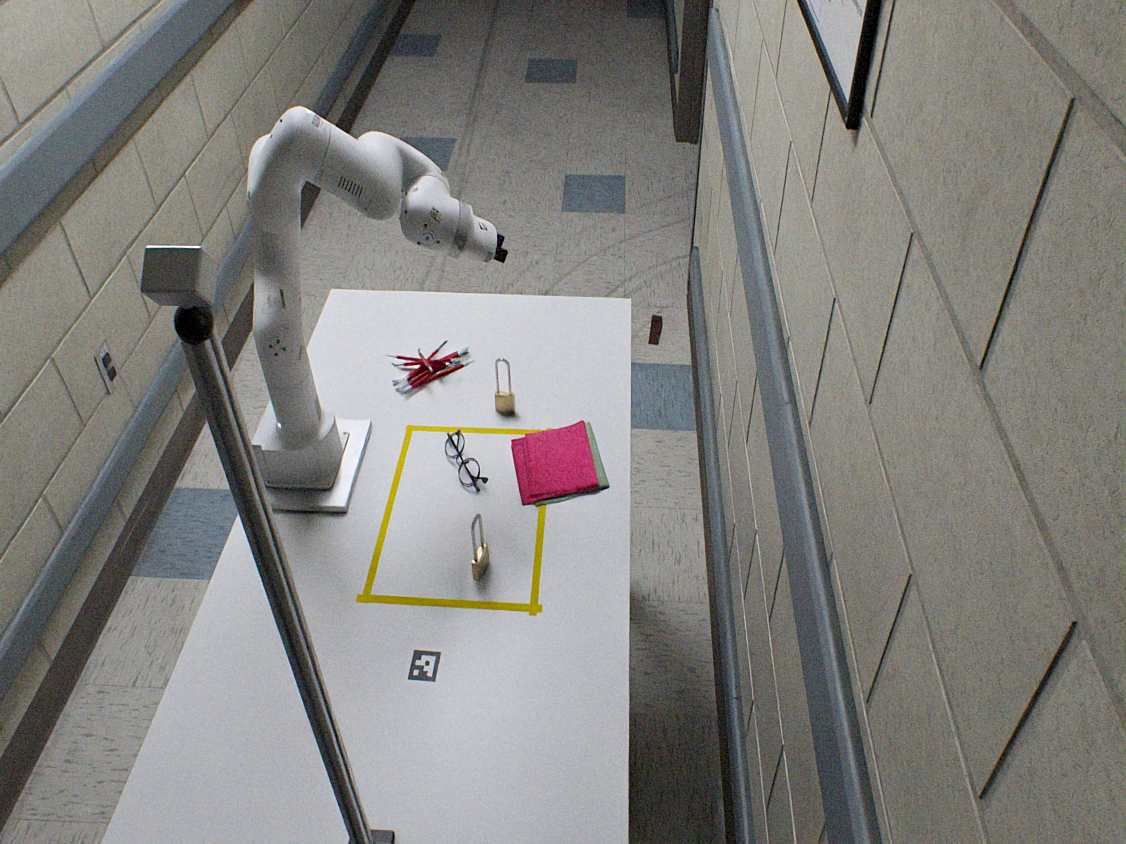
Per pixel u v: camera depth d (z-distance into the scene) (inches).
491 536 55.08
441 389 64.84
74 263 83.29
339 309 71.85
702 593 91.65
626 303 72.26
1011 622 23.64
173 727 46.10
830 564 43.56
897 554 33.20
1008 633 23.81
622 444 60.76
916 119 32.10
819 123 47.72
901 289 33.68
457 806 43.13
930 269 30.61
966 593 26.67
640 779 77.67
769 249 62.45
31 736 78.64
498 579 52.76
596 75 184.23
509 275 132.46
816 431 46.84
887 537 34.45
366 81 177.39
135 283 93.80
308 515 56.33
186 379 105.63
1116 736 18.72
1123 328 18.76
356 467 58.50
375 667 48.58
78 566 83.62
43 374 79.05
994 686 24.59
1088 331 20.14
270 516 27.43
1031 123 23.15
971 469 26.51
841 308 42.58
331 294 73.33
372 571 53.19
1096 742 19.47
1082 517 20.21
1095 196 19.98
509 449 60.45
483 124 168.22
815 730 41.36
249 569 53.32
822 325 46.02
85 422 85.66
